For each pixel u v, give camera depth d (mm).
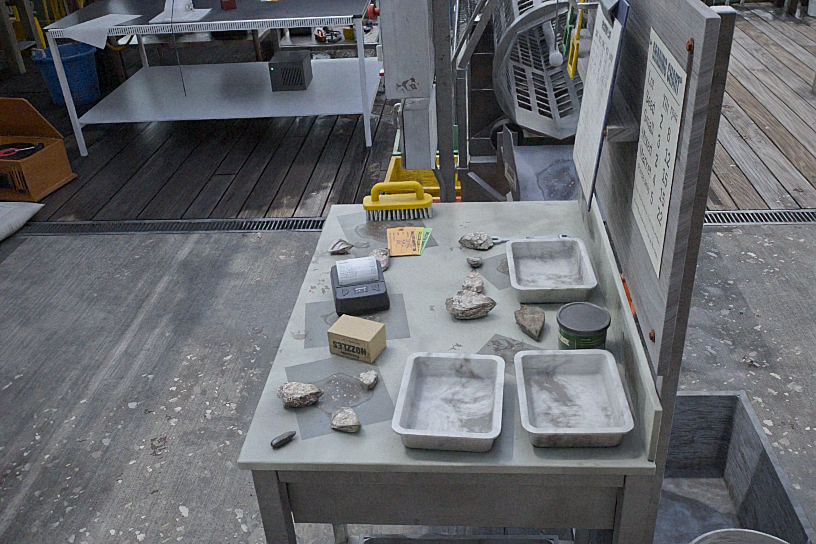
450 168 2611
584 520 1270
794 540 1778
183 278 3415
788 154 4239
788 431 2388
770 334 2825
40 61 5517
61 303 3286
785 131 4534
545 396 1271
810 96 5038
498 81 2484
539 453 1164
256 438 1227
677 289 983
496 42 2767
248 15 4365
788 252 3327
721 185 3943
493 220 1843
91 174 4538
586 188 1252
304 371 1371
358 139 4802
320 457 1182
